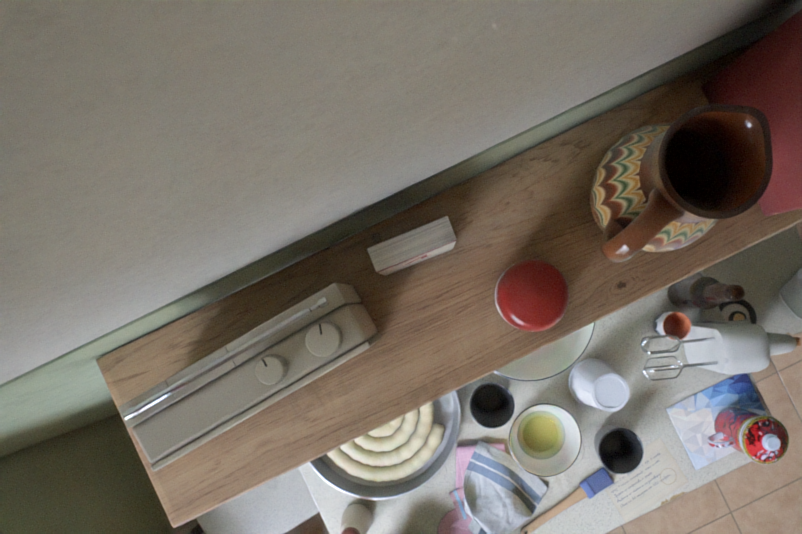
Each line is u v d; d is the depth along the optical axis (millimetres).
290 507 1535
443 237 534
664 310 1247
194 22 168
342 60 235
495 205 640
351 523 1155
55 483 1457
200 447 634
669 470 1239
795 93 514
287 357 520
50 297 355
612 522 1237
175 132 227
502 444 1230
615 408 1105
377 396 635
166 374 636
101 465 1649
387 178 470
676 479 1238
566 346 1194
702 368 1244
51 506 1412
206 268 477
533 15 283
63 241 280
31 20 139
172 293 508
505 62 331
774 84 534
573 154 641
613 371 1146
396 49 248
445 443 1237
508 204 640
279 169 326
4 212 225
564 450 1220
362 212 556
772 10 545
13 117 171
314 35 206
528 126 534
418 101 326
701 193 577
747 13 506
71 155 207
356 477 1236
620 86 553
